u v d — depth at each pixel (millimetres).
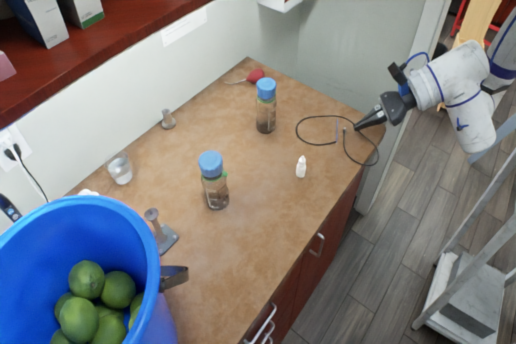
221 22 1017
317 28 1372
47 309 529
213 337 617
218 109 1020
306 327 1478
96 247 554
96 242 545
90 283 515
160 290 411
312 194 822
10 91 420
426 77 795
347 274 1632
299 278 1008
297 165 839
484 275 1348
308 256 968
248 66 1162
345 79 1425
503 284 1320
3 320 439
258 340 906
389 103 865
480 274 1352
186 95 1033
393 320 1493
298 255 721
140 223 452
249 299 661
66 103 718
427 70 799
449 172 2039
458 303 1279
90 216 498
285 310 1060
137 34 517
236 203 804
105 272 607
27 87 425
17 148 637
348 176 858
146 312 380
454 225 1802
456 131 843
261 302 658
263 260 713
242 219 776
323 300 1553
